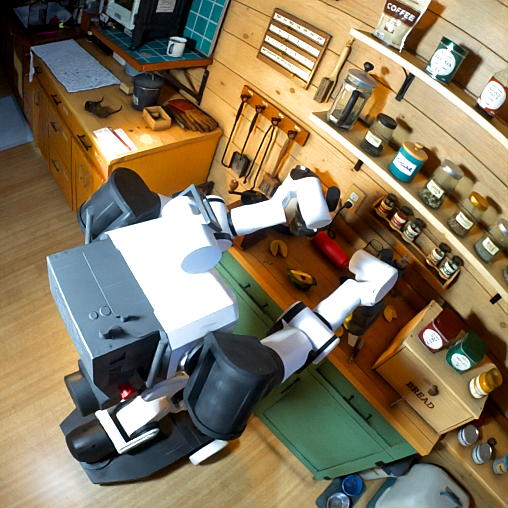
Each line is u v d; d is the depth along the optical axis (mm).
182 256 517
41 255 1933
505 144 756
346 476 1673
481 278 1131
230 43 1524
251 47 1454
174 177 1796
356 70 1022
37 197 2185
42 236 2016
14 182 2188
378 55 1095
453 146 1046
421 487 1365
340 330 1140
